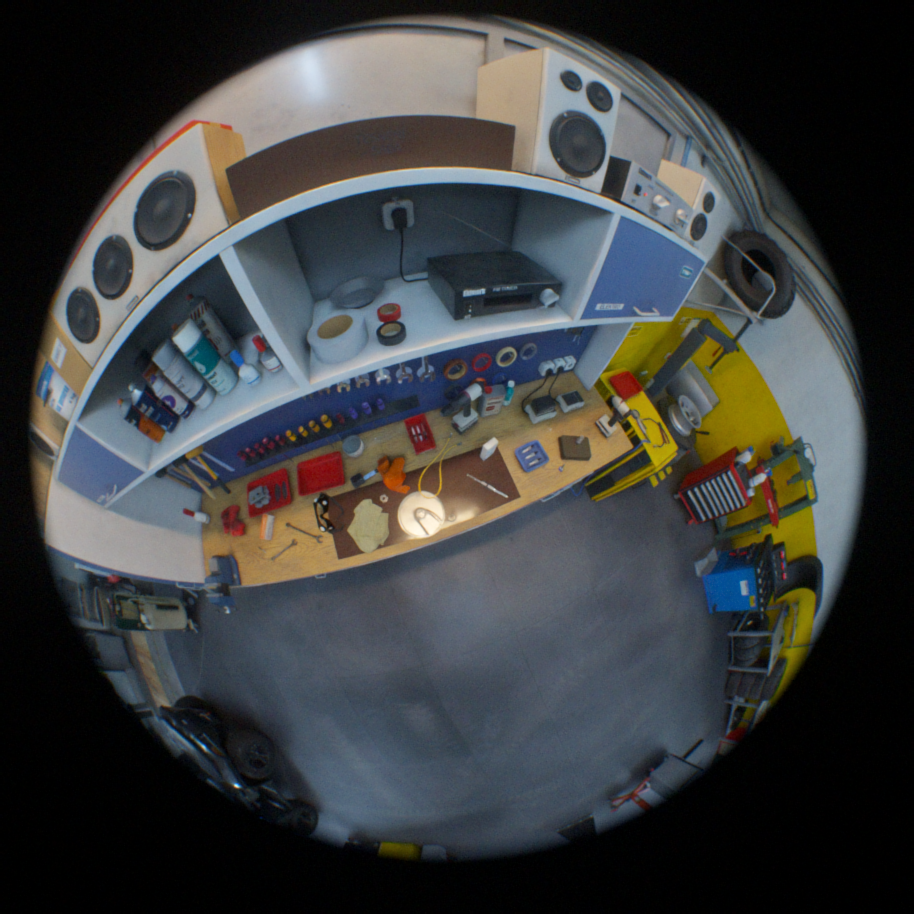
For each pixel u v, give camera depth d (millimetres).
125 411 210
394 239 491
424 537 955
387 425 1211
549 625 1458
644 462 1841
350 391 908
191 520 823
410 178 178
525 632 1446
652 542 1700
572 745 735
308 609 1479
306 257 435
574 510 1902
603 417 1169
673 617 1277
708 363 1667
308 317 478
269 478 1046
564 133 132
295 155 107
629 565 1628
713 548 1432
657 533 1735
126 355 219
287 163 111
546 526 1849
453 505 1030
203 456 778
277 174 118
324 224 381
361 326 419
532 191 392
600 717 875
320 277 502
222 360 366
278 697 955
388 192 368
